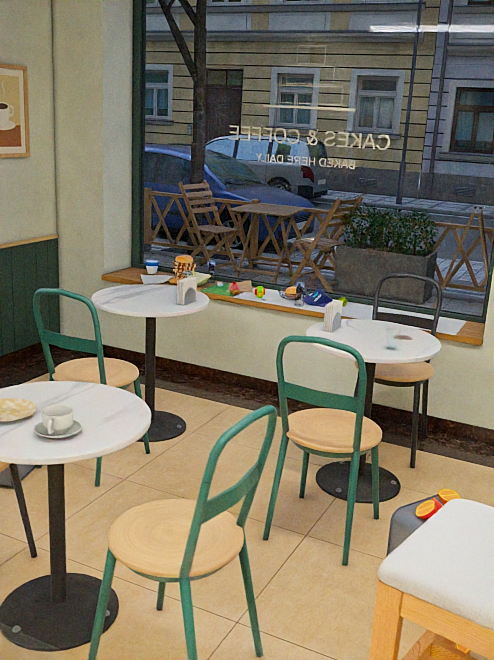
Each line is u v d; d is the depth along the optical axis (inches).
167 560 79.70
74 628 93.71
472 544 71.55
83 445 82.53
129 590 103.14
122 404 94.46
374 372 130.58
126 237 199.51
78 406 93.11
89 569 107.34
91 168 187.19
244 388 181.06
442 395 159.74
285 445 114.43
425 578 68.27
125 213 197.22
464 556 69.70
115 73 183.39
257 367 178.96
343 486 133.25
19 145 178.83
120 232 196.66
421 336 131.35
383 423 164.49
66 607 96.44
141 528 85.57
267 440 83.28
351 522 110.56
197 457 143.75
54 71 185.34
